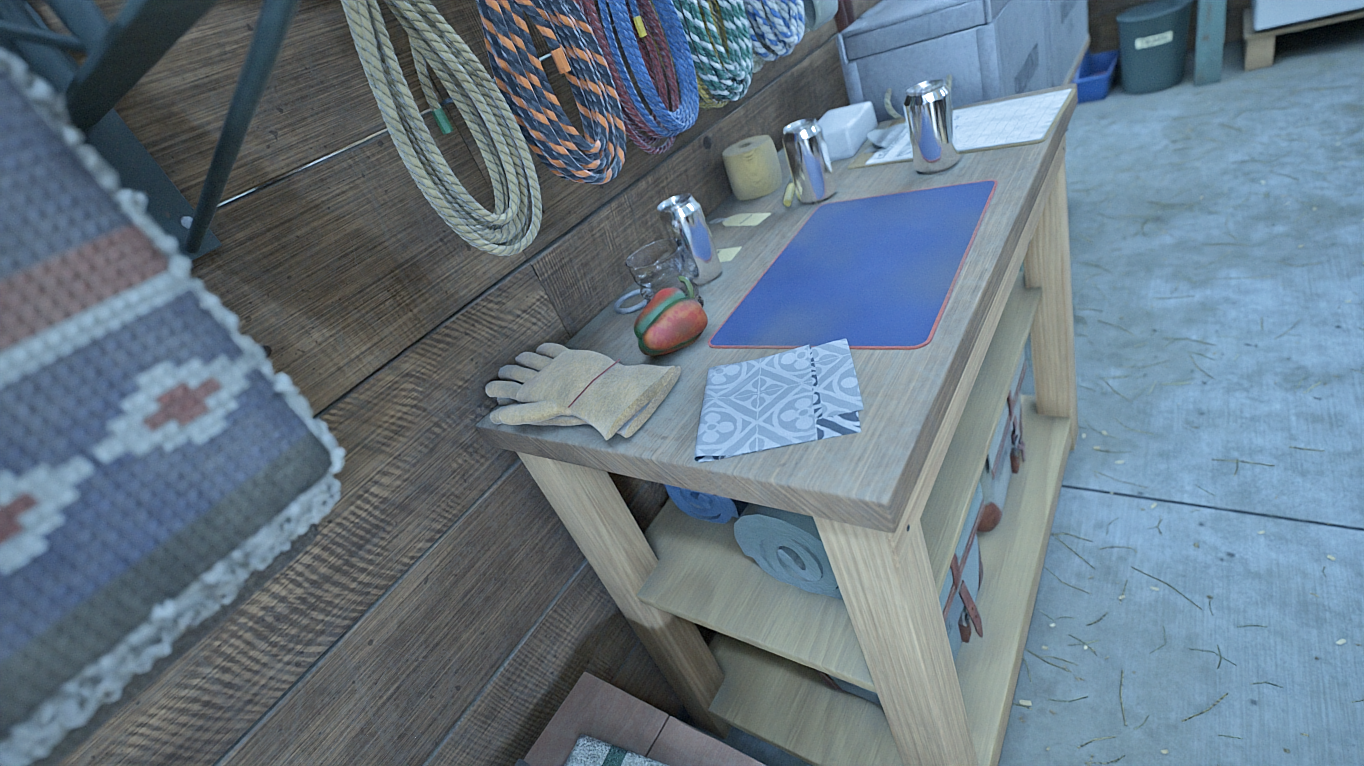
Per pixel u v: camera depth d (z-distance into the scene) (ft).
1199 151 7.666
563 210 3.066
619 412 2.181
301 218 2.171
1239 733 3.036
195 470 0.937
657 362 2.600
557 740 2.711
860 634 2.181
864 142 4.008
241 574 1.189
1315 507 3.769
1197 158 7.548
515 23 2.168
